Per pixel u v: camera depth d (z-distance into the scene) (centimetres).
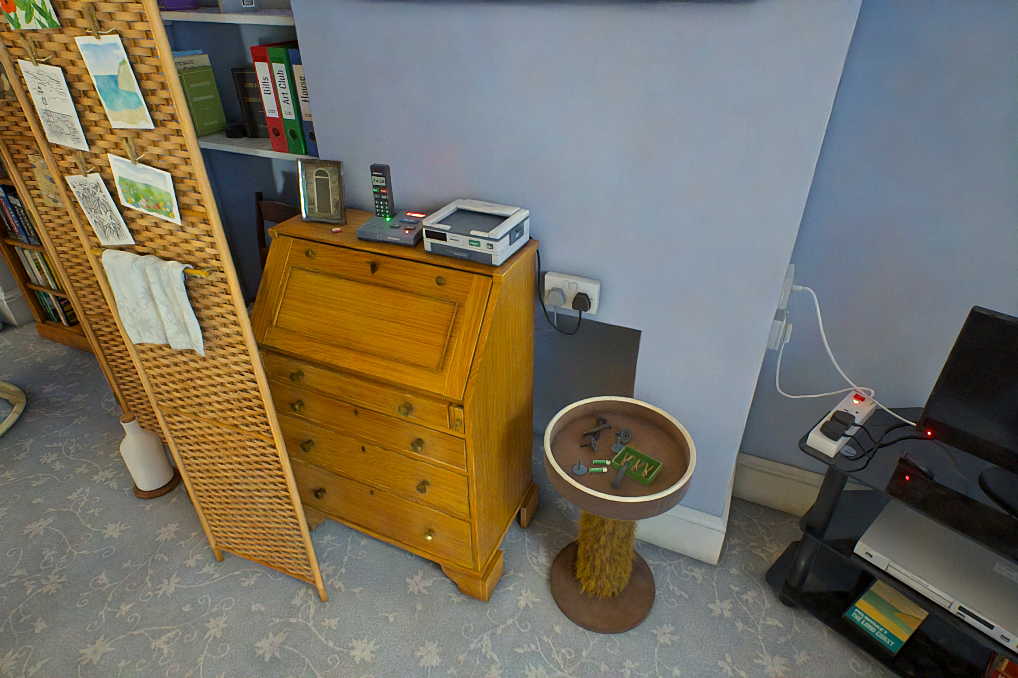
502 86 139.5
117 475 219.2
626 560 170.1
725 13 114.2
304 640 164.7
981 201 138.7
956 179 138.5
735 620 169.0
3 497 210.7
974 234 142.4
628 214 142.0
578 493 137.1
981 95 129.4
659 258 144.3
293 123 177.3
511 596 175.6
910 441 145.7
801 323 170.2
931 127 135.7
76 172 119.0
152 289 123.1
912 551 144.8
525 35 131.6
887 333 161.8
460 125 149.0
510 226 138.7
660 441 156.1
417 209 167.4
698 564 184.7
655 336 155.5
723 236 135.2
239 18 166.7
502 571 181.4
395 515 172.3
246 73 189.8
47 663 160.5
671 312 150.1
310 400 161.5
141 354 144.1
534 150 144.0
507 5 130.1
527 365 168.6
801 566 163.3
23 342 298.1
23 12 101.3
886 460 140.1
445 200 161.9
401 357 142.6
